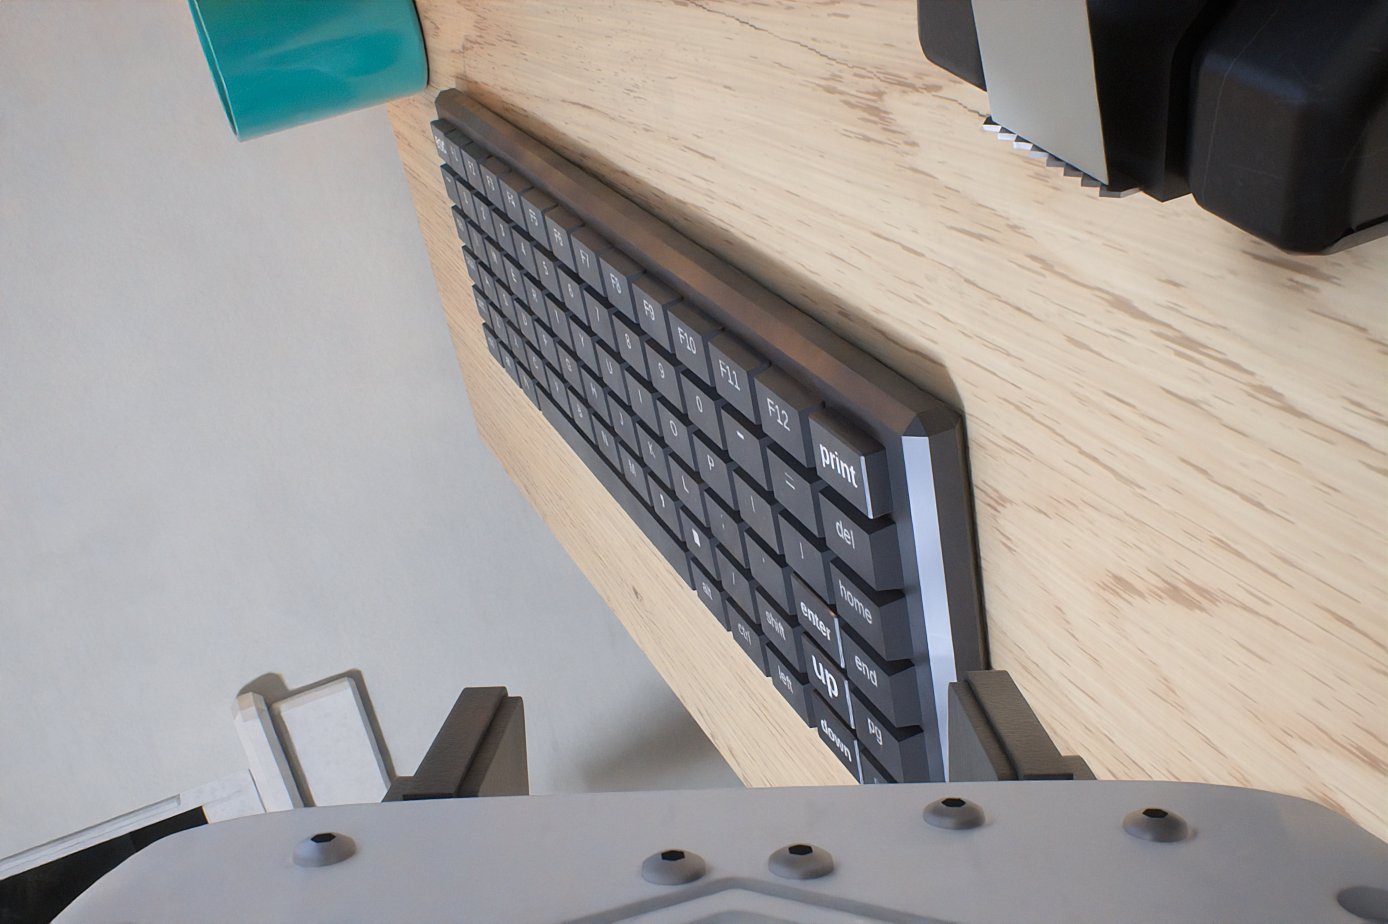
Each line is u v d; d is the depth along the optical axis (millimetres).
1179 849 105
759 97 365
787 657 426
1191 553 256
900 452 319
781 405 360
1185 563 258
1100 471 274
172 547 976
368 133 930
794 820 111
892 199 316
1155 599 271
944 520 324
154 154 889
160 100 880
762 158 376
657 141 449
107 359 920
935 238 304
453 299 916
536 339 610
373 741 1068
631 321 472
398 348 985
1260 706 251
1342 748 234
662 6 407
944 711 349
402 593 1048
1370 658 221
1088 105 132
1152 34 128
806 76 336
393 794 175
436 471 1025
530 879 103
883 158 314
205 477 968
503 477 1045
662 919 95
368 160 936
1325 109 113
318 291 953
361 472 1006
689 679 654
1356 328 201
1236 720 260
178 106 884
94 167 879
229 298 934
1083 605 297
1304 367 213
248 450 972
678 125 427
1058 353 274
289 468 986
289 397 970
